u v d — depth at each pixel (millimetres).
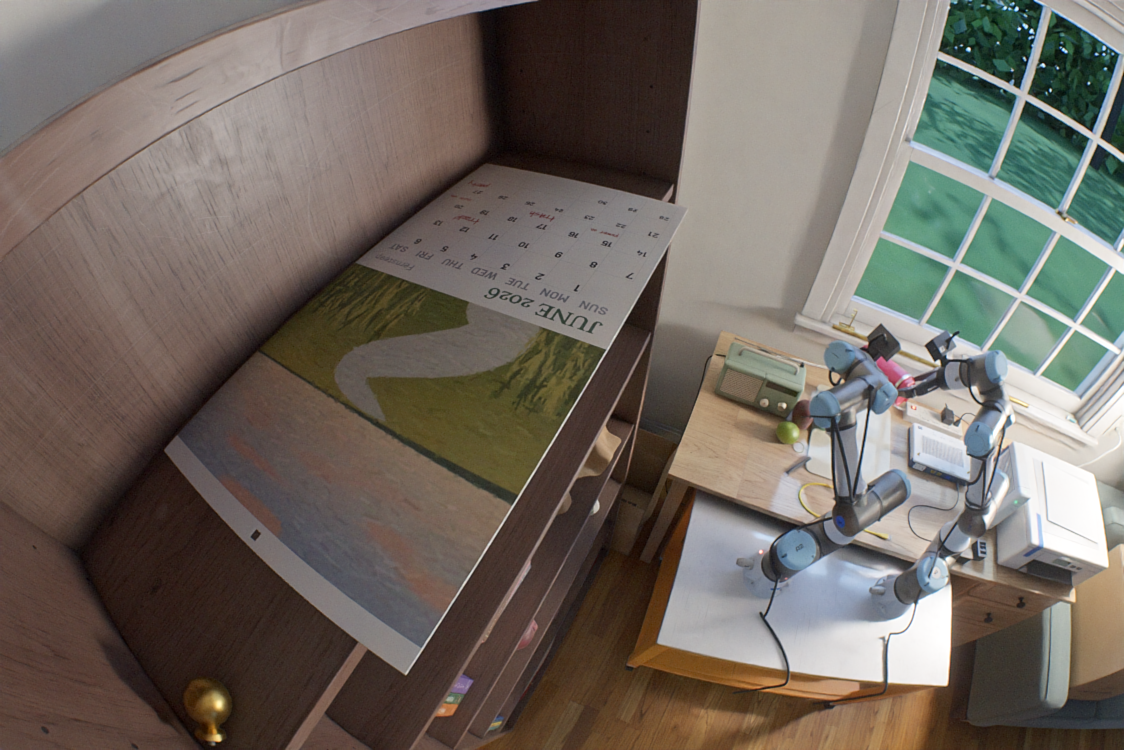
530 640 913
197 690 167
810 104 933
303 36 95
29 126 152
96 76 187
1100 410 854
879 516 688
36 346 189
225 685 195
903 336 1250
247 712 186
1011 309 975
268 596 244
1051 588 747
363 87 411
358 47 380
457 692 592
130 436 284
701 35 944
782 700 1266
